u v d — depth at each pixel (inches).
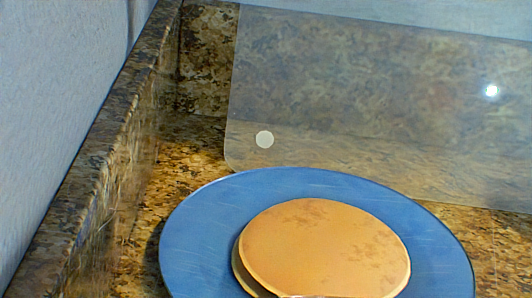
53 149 16.00
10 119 13.21
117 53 20.76
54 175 16.33
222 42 26.06
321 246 20.45
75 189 16.72
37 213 15.48
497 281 21.90
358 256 20.27
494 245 23.24
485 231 23.76
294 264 19.75
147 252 21.35
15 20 12.82
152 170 24.19
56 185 16.58
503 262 22.62
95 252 17.53
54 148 16.06
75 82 16.99
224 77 26.72
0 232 13.47
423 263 21.30
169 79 25.18
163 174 24.43
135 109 20.03
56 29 15.11
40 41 14.24
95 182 17.01
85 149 18.00
